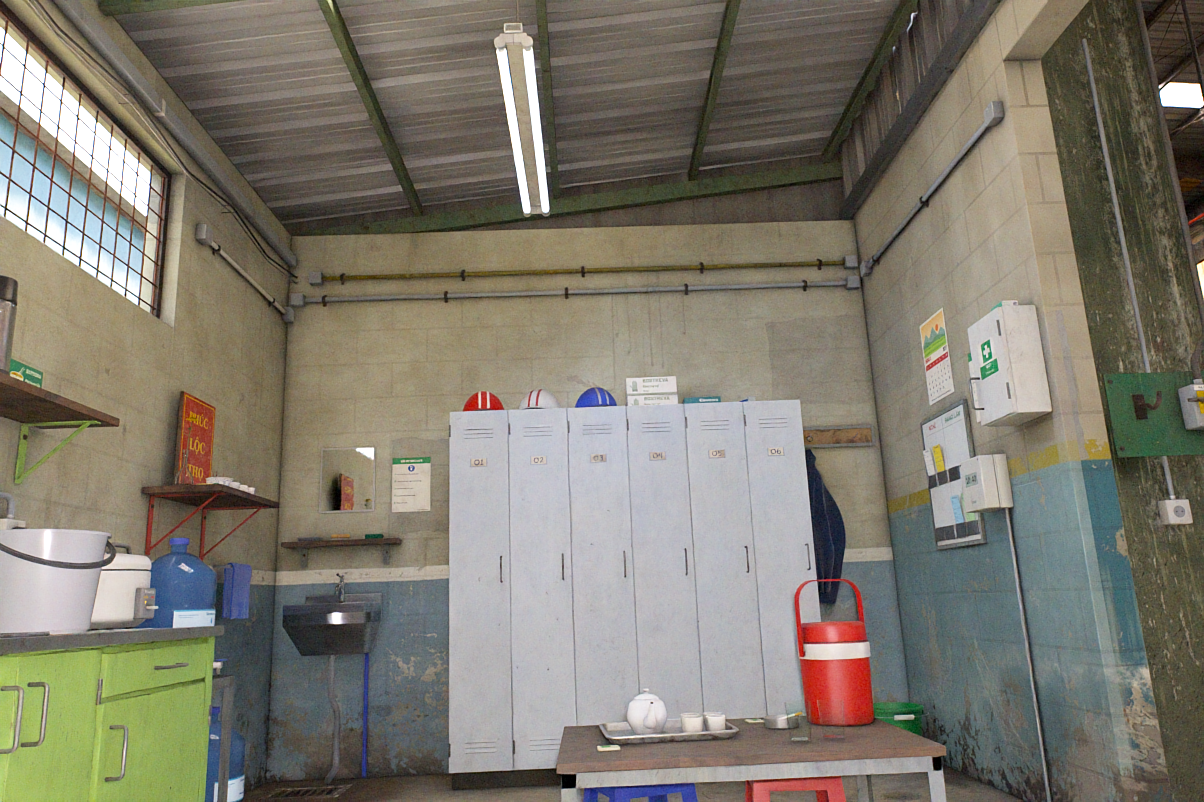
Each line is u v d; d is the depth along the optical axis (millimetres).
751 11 3884
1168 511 2962
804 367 4881
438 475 4699
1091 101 3379
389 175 4794
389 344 4865
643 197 5198
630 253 5021
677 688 4027
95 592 2135
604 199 5190
